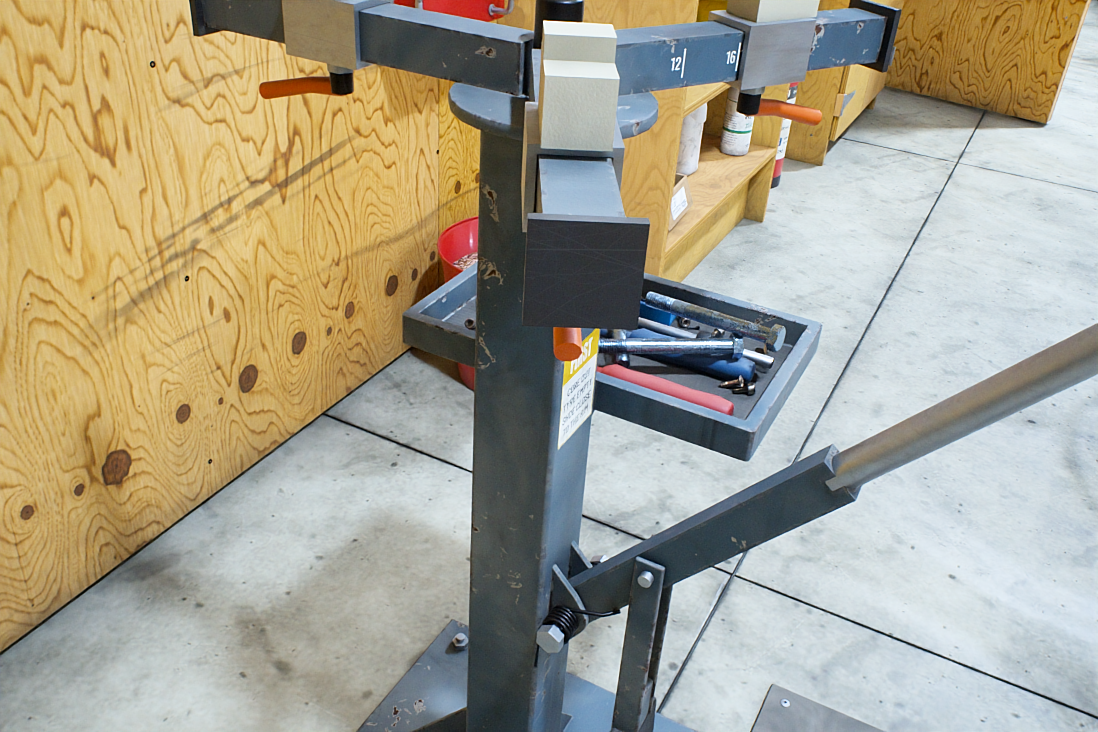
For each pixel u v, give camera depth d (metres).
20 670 1.232
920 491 1.648
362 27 0.705
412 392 1.806
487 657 0.931
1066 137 3.341
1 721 1.168
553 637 0.845
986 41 3.427
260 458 1.596
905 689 1.291
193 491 1.474
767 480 0.742
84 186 1.144
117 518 1.350
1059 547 1.549
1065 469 1.726
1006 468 1.718
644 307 0.979
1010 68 3.413
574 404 0.784
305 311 1.586
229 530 1.468
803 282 2.286
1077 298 2.302
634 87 0.688
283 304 1.531
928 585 1.459
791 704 1.249
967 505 1.624
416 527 1.498
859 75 2.962
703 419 0.802
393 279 1.789
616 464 1.660
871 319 2.166
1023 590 1.462
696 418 0.805
